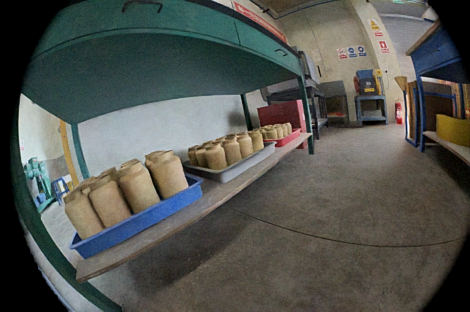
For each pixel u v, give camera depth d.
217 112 1.157
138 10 0.122
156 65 0.326
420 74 0.255
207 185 0.445
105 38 0.100
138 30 0.148
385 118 1.419
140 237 0.210
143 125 0.706
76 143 0.322
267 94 1.759
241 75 0.698
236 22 0.361
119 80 0.288
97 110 0.376
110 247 0.158
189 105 0.953
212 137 1.128
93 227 0.148
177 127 0.893
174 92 0.676
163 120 0.810
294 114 1.168
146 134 0.726
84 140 0.401
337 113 2.473
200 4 0.241
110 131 0.538
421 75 0.257
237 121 1.344
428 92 0.290
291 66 0.724
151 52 0.247
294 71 0.765
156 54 0.268
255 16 1.575
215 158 0.461
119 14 0.092
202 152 0.511
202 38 0.276
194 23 0.245
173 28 0.207
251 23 0.409
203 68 0.486
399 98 1.174
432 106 0.301
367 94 1.571
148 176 0.287
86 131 0.408
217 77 0.646
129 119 0.630
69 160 0.313
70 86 0.121
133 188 0.242
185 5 0.207
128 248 0.171
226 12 0.314
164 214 0.280
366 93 1.578
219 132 1.182
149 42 0.203
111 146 0.549
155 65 0.323
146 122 0.720
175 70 0.419
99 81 0.216
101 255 0.125
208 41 0.299
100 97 0.301
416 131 0.490
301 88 0.902
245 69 0.611
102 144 0.501
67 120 0.229
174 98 0.796
